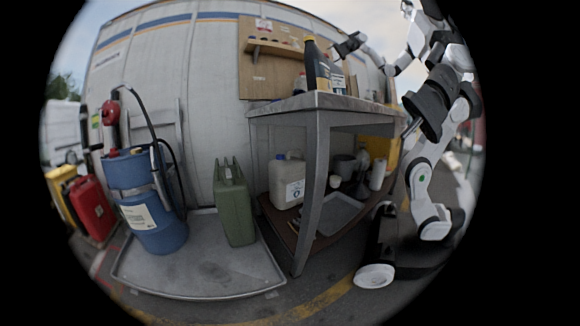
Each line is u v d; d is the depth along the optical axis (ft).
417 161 0.745
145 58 1.852
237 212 1.577
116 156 1.073
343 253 1.392
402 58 1.053
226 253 1.507
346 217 1.676
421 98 0.321
